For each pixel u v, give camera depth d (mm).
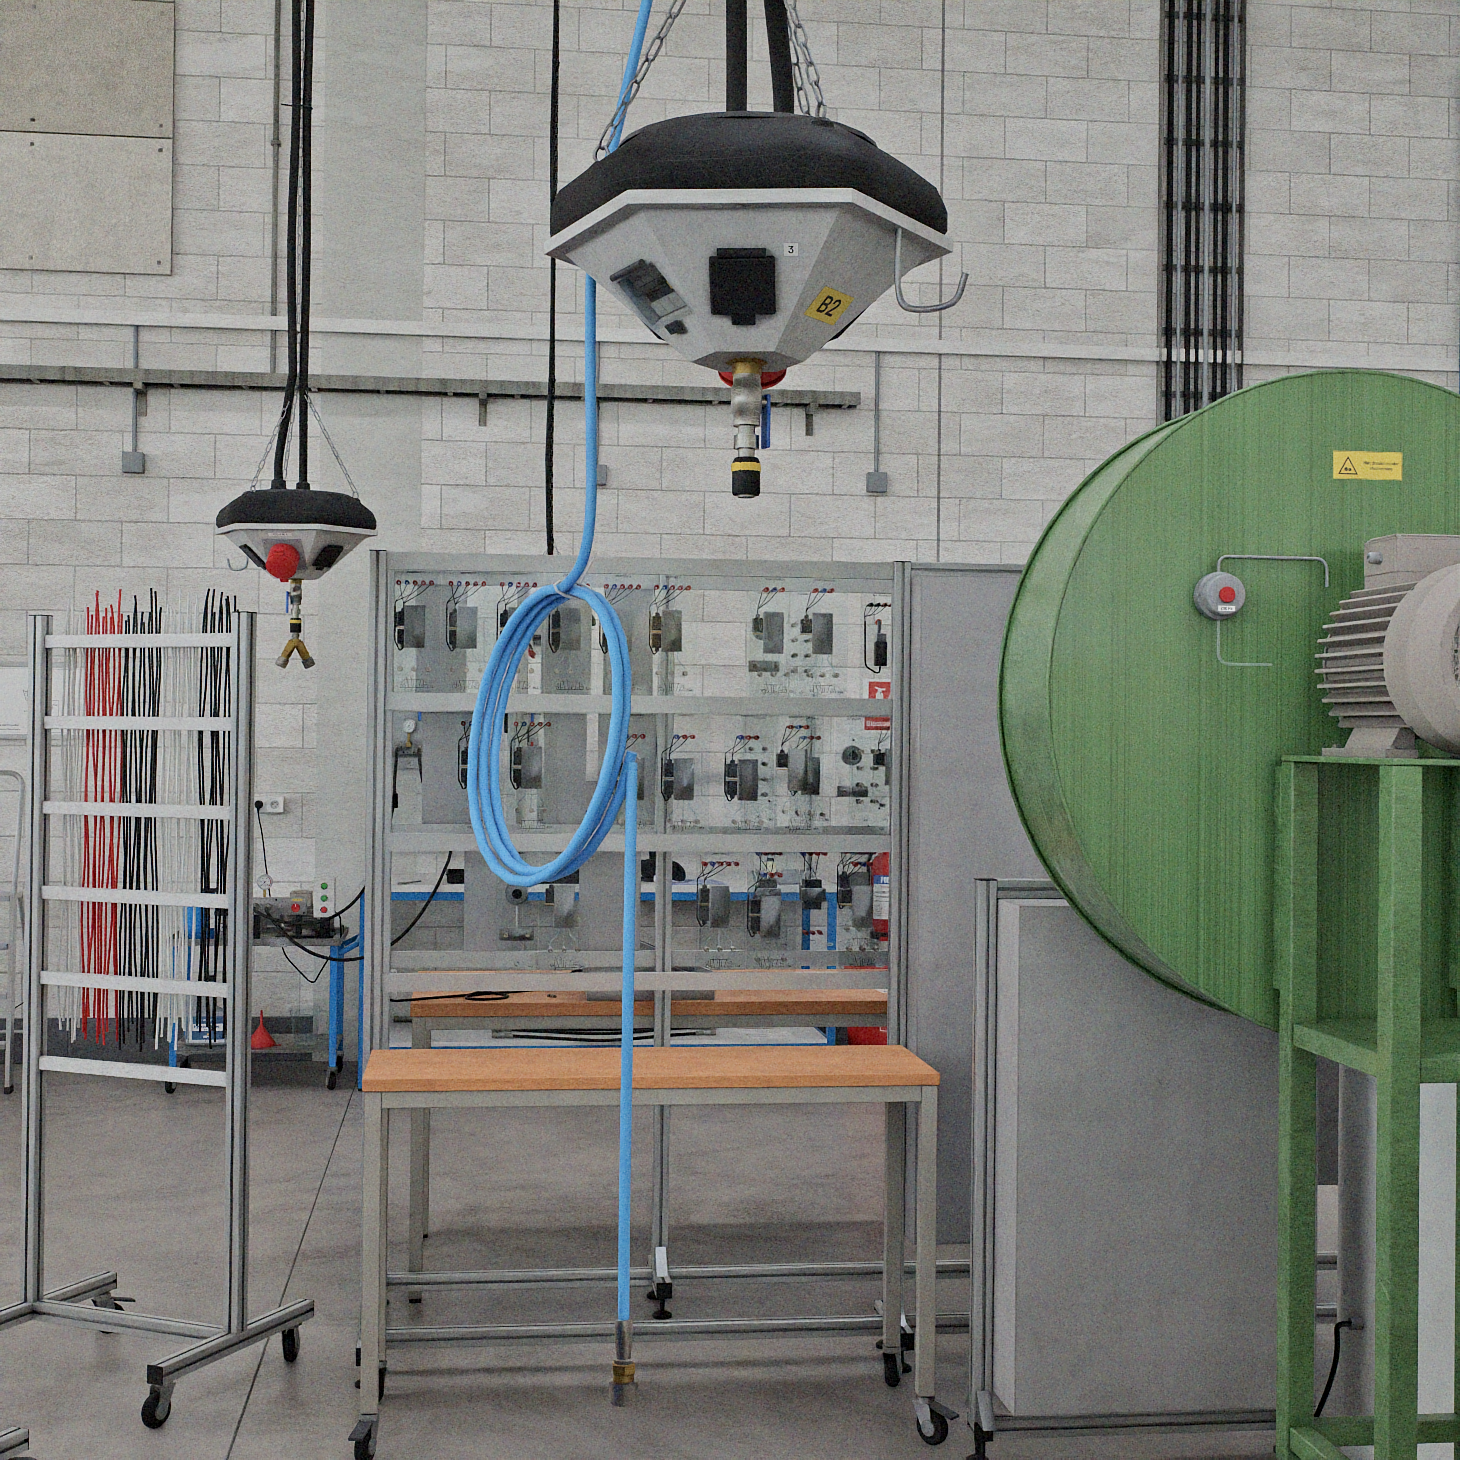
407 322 9113
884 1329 4616
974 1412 4115
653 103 9301
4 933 8911
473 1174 6798
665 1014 5245
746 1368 4756
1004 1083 4061
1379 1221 3162
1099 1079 3988
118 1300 4982
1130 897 3565
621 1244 1767
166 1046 8995
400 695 4702
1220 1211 4017
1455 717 3119
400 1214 6227
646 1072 4237
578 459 9245
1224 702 3590
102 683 4748
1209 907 3584
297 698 9078
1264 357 9619
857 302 1736
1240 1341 4020
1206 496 3589
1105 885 3560
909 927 4824
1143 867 3569
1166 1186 4003
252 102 9073
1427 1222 3859
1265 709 3599
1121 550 3568
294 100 4360
